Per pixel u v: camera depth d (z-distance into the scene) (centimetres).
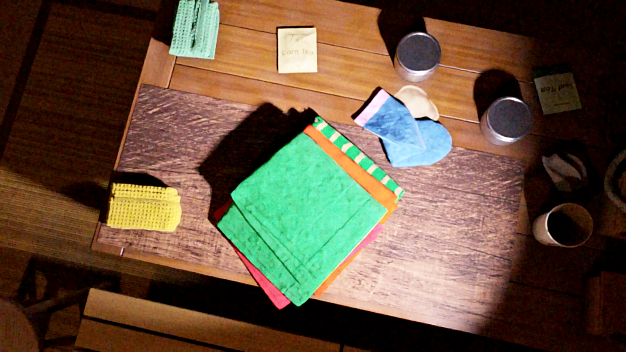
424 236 88.1
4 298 117.9
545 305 85.7
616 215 82.7
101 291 117.1
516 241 87.8
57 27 175.8
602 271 81.0
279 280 85.3
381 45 94.6
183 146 91.7
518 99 87.5
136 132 92.4
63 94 171.4
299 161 84.9
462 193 89.3
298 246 83.2
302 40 94.1
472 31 94.8
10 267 161.3
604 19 172.5
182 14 92.8
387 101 91.5
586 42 171.2
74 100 170.9
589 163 89.9
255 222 84.9
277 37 95.2
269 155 91.1
